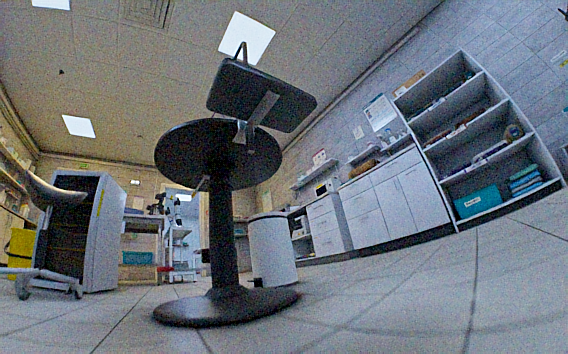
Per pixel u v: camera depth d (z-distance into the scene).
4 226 0.996
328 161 2.766
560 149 0.595
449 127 1.550
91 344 0.175
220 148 0.695
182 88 2.302
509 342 0.074
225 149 0.707
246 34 1.832
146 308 0.524
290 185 3.807
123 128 2.612
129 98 2.157
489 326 0.111
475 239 0.593
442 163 1.598
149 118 2.602
